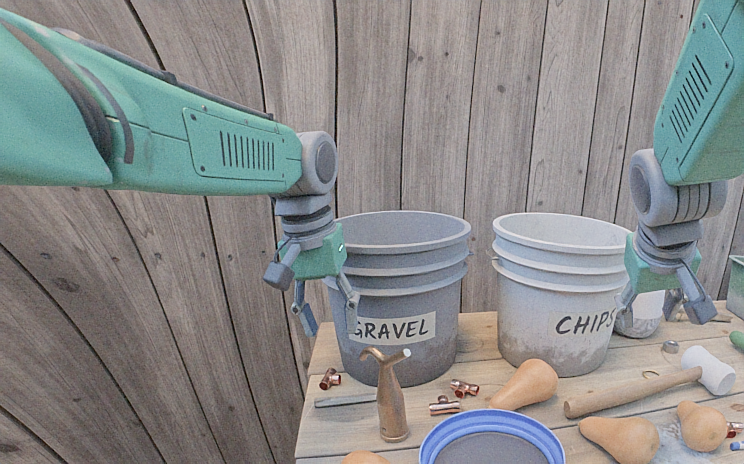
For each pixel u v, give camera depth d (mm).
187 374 786
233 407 867
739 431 620
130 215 624
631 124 909
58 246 615
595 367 755
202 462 894
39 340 668
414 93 721
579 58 794
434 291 597
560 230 824
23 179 160
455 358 746
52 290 639
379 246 517
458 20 677
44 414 727
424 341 624
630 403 679
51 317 656
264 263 759
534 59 766
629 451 511
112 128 180
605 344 749
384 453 512
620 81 849
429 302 598
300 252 423
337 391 613
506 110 803
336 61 647
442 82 730
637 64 840
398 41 660
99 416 758
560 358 703
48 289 638
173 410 808
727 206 1117
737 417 667
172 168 211
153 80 202
